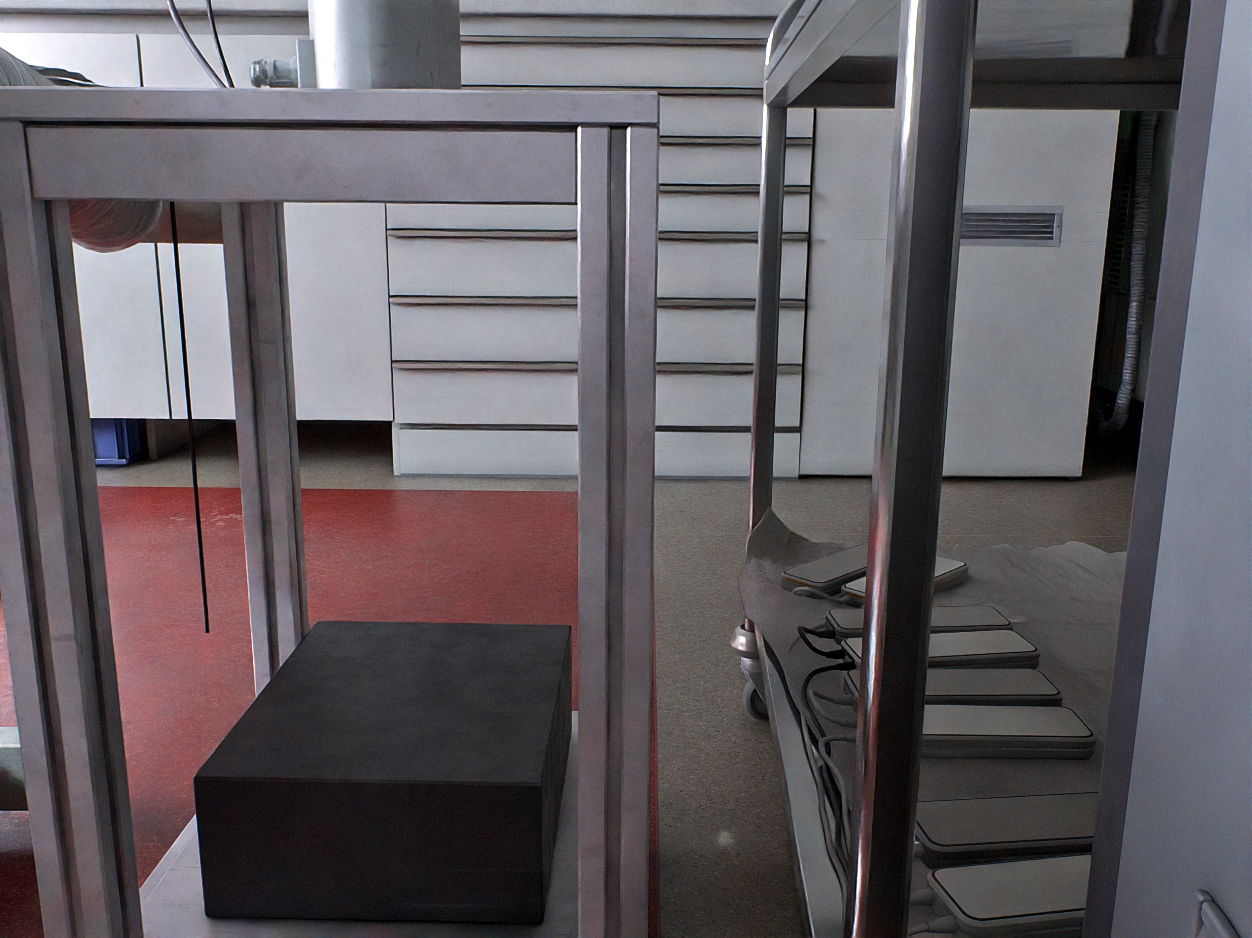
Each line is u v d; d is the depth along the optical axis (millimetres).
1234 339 213
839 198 2368
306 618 1029
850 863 502
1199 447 227
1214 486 220
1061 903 613
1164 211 2461
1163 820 240
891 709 468
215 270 2389
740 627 1342
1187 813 228
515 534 2084
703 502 2316
